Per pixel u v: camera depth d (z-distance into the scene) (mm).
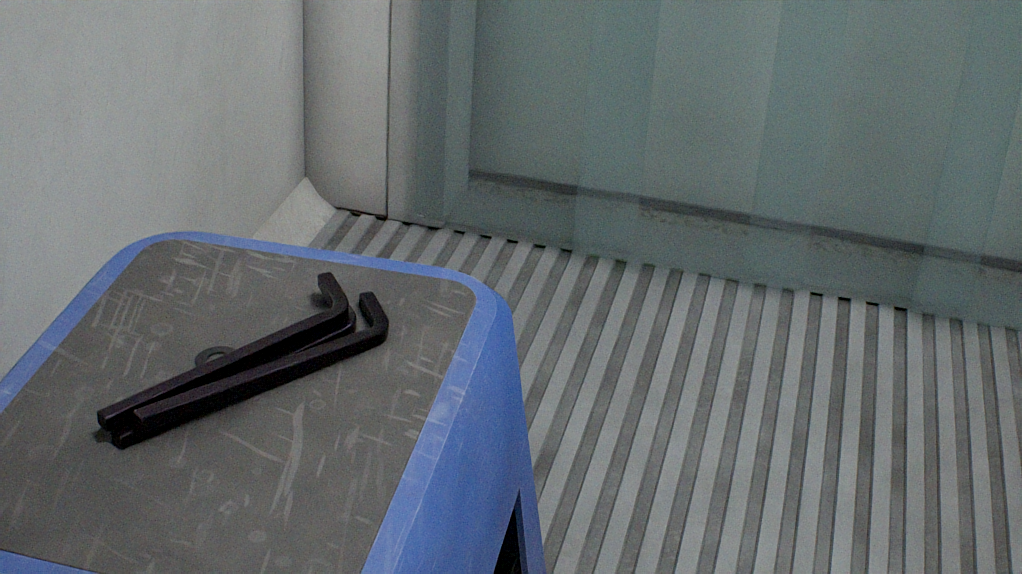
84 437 583
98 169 852
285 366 623
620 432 986
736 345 1095
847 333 1126
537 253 1211
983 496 941
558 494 918
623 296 1150
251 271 716
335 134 1213
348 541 539
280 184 1180
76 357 635
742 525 901
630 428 994
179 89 948
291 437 595
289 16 1128
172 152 956
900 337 1127
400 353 658
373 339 657
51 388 612
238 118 1063
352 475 575
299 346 645
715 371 1066
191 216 1008
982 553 886
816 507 922
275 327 671
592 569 860
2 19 709
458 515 601
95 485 555
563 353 1069
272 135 1141
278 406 614
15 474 557
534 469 943
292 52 1151
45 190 790
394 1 1134
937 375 1074
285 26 1124
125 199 897
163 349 647
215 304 685
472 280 724
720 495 932
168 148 948
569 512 907
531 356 1062
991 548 891
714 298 1157
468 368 653
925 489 949
